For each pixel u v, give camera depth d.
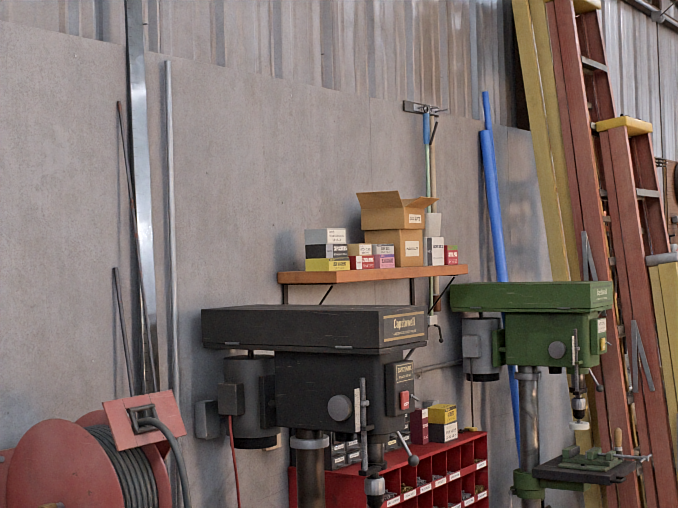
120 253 2.709
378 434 2.653
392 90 4.100
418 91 4.278
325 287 3.501
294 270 3.355
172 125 2.887
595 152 4.963
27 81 2.466
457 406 4.291
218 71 3.059
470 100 4.682
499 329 4.197
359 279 3.244
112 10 2.838
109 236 2.678
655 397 4.308
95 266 2.635
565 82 4.495
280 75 3.494
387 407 2.650
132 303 2.742
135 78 2.749
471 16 4.754
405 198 3.969
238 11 3.305
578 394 3.905
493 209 4.465
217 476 3.012
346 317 2.628
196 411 2.927
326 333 2.664
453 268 3.780
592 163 4.411
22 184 2.447
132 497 2.211
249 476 3.135
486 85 4.827
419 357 4.032
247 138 3.167
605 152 4.483
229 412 2.875
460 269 3.827
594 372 4.381
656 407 4.304
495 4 4.934
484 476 3.842
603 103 4.824
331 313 2.654
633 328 4.349
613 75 6.356
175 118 2.898
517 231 4.843
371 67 3.998
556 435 5.188
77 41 2.601
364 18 3.993
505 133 4.756
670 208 6.892
